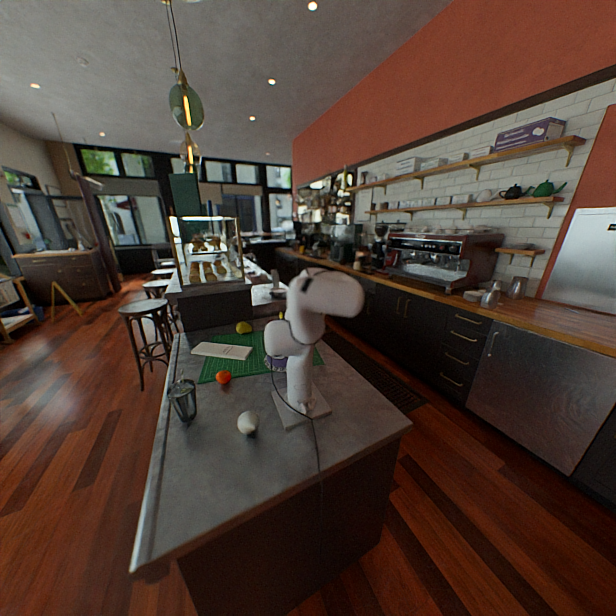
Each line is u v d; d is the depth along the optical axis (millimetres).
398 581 945
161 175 6384
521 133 1483
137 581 952
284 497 588
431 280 1886
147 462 1429
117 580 955
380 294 2381
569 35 1376
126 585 942
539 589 921
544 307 1521
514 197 1620
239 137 4827
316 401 847
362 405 846
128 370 2335
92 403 1907
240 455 668
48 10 1940
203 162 6716
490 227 1890
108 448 1521
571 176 1449
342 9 1957
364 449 686
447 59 1995
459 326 1665
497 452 1469
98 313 3856
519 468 1373
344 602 894
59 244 5215
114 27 2113
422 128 2297
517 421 1400
